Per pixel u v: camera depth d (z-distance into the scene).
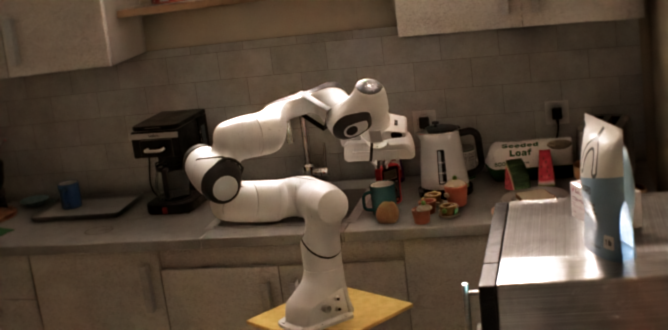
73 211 3.704
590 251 1.814
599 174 1.740
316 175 3.633
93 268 3.341
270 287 3.224
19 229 3.558
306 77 3.620
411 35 3.181
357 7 3.528
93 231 3.422
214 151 2.618
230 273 3.240
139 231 3.357
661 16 2.875
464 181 3.306
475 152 3.564
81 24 3.398
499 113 3.511
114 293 3.349
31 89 3.855
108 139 3.840
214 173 2.550
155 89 3.749
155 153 3.454
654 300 1.672
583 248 1.837
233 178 2.566
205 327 3.310
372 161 2.942
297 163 3.709
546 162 3.259
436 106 3.551
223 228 3.274
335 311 2.835
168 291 3.304
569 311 1.708
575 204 2.006
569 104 3.453
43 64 3.465
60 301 3.403
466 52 3.481
